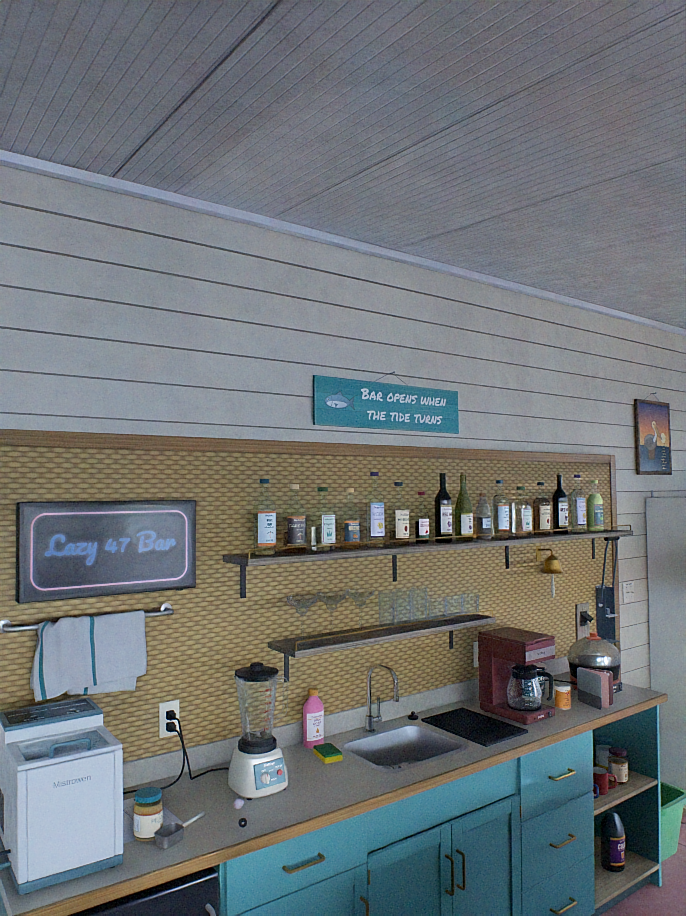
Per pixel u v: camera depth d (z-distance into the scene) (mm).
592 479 3680
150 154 1999
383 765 2396
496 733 2548
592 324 3795
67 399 2112
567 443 3596
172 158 2023
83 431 2139
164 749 2211
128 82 1591
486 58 1428
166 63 1503
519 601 3277
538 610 3357
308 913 1909
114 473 2164
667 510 3897
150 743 2185
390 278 2924
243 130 1820
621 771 2969
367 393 2792
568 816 2605
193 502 2265
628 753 3152
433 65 1465
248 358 2504
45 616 2019
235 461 2419
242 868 1789
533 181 2084
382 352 2881
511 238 2663
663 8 1228
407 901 2124
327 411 2670
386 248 2867
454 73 1493
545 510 3221
